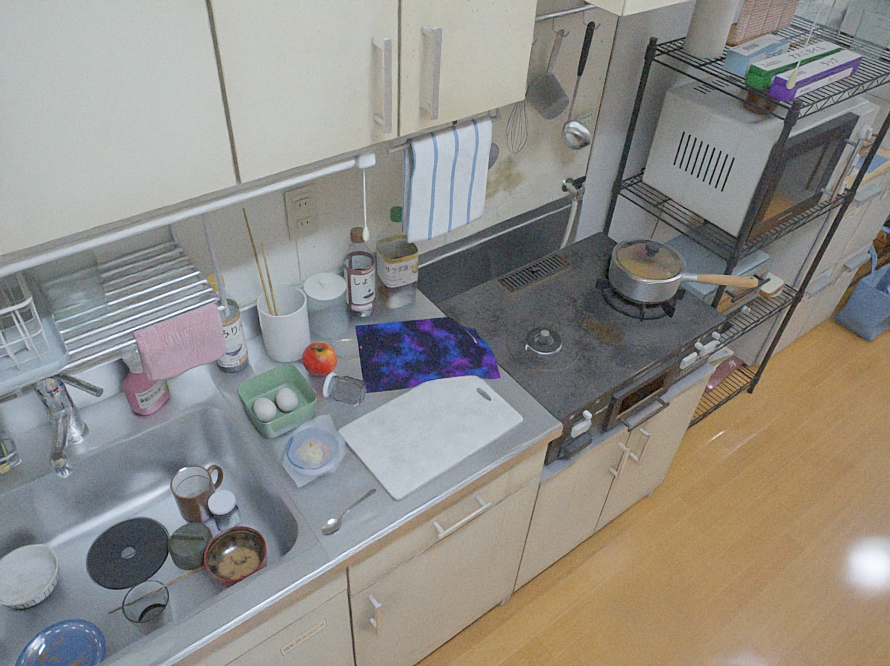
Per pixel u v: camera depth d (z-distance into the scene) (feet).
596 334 5.521
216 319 3.805
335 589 4.169
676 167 6.269
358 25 2.889
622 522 7.332
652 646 6.385
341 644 4.692
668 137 6.216
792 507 7.583
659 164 6.411
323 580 3.853
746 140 5.613
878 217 8.447
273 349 4.858
